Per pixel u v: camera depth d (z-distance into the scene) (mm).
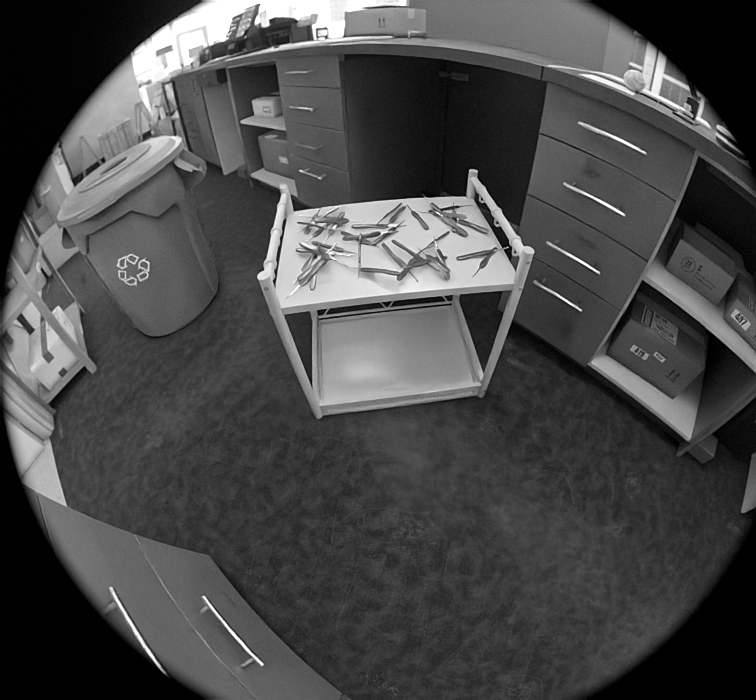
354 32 1107
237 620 535
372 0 3706
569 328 1039
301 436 1062
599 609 688
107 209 766
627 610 663
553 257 927
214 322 1351
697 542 742
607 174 648
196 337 1305
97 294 1523
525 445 1033
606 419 1069
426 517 913
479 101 1285
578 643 631
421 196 1900
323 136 1256
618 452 992
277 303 688
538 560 813
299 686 440
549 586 761
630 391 1000
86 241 814
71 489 857
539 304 1076
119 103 3117
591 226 780
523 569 802
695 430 867
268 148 1779
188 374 1197
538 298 1064
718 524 758
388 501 943
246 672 366
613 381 1038
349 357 1212
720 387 820
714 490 843
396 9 935
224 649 388
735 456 899
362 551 854
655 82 2515
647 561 750
